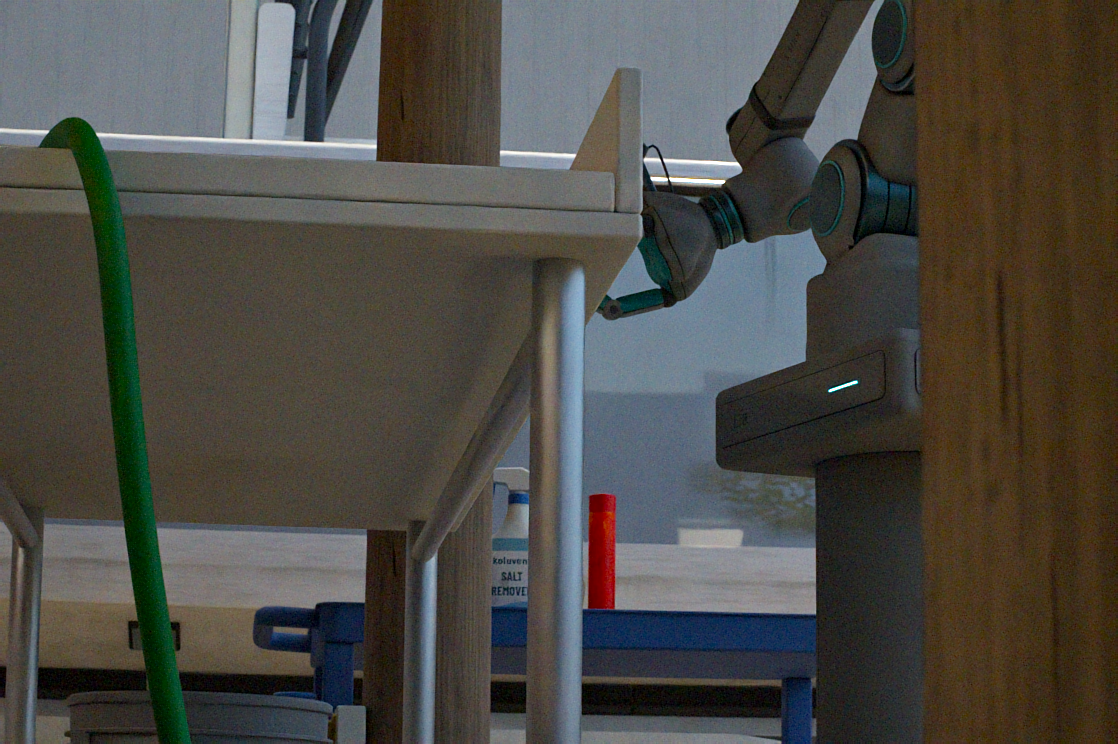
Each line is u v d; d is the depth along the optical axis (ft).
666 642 12.081
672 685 19.502
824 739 7.440
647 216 8.392
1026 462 1.803
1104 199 1.790
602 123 6.000
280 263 5.977
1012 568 1.798
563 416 5.814
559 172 5.727
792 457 7.564
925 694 1.988
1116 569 1.732
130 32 64.196
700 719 19.532
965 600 1.861
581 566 5.785
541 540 5.762
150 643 5.139
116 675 18.903
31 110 63.430
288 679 19.075
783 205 8.490
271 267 6.017
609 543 12.947
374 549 10.980
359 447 8.486
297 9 22.901
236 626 18.408
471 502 9.670
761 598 18.382
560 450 5.795
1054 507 1.779
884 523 7.403
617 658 12.533
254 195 5.630
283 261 5.958
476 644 10.873
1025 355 1.819
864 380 7.035
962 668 1.856
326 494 9.522
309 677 19.117
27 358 7.102
